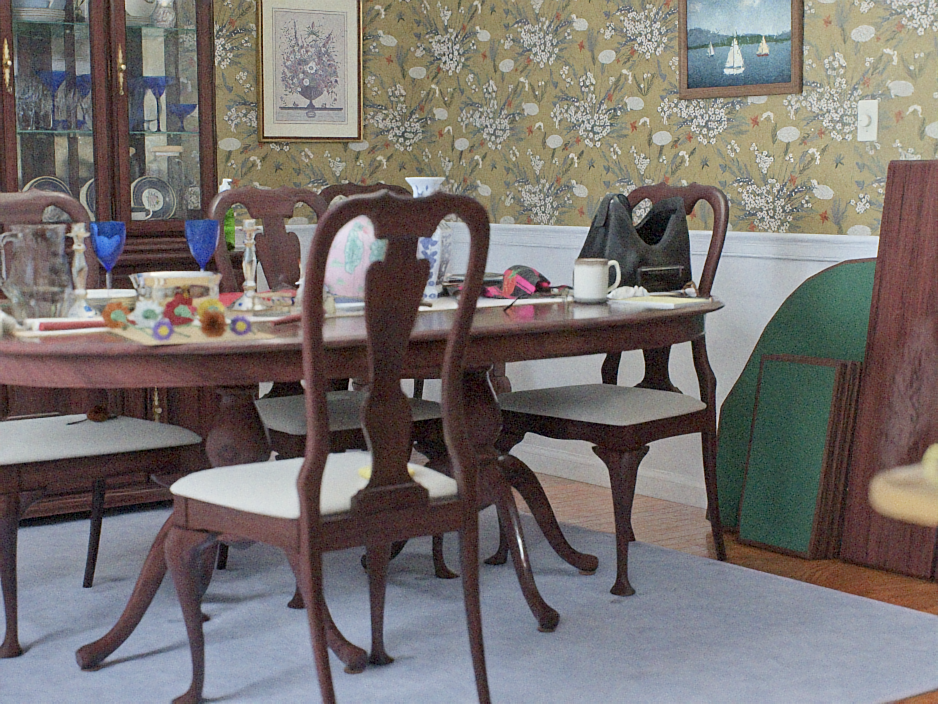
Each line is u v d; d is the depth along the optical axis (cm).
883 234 468.9
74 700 350.1
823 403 476.5
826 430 474.4
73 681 363.1
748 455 496.3
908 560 452.6
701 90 534.6
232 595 435.7
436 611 418.3
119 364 331.3
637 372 570.6
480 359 364.7
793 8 500.6
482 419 422.1
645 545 490.3
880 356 466.0
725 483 514.2
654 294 442.0
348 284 414.4
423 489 327.1
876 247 483.6
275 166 622.1
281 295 380.7
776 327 504.5
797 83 501.9
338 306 392.0
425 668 370.4
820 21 496.4
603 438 434.2
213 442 384.2
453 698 349.2
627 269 439.7
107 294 412.5
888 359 463.7
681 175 547.2
